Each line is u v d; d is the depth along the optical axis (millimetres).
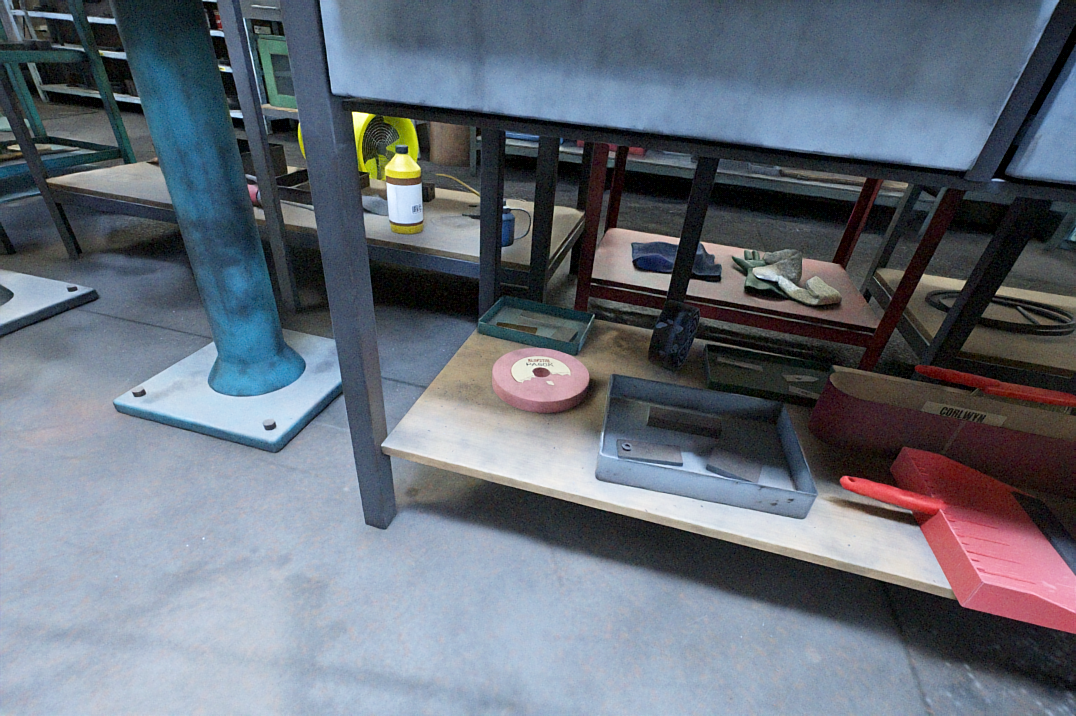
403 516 879
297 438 1020
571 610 758
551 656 699
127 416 1035
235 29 1079
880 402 878
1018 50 357
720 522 692
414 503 905
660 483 719
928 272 2225
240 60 1110
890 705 683
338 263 598
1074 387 979
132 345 1251
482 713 633
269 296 1046
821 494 754
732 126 423
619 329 1143
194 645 674
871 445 832
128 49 768
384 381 1208
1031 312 1330
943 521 669
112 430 998
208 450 973
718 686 684
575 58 426
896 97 386
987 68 365
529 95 450
